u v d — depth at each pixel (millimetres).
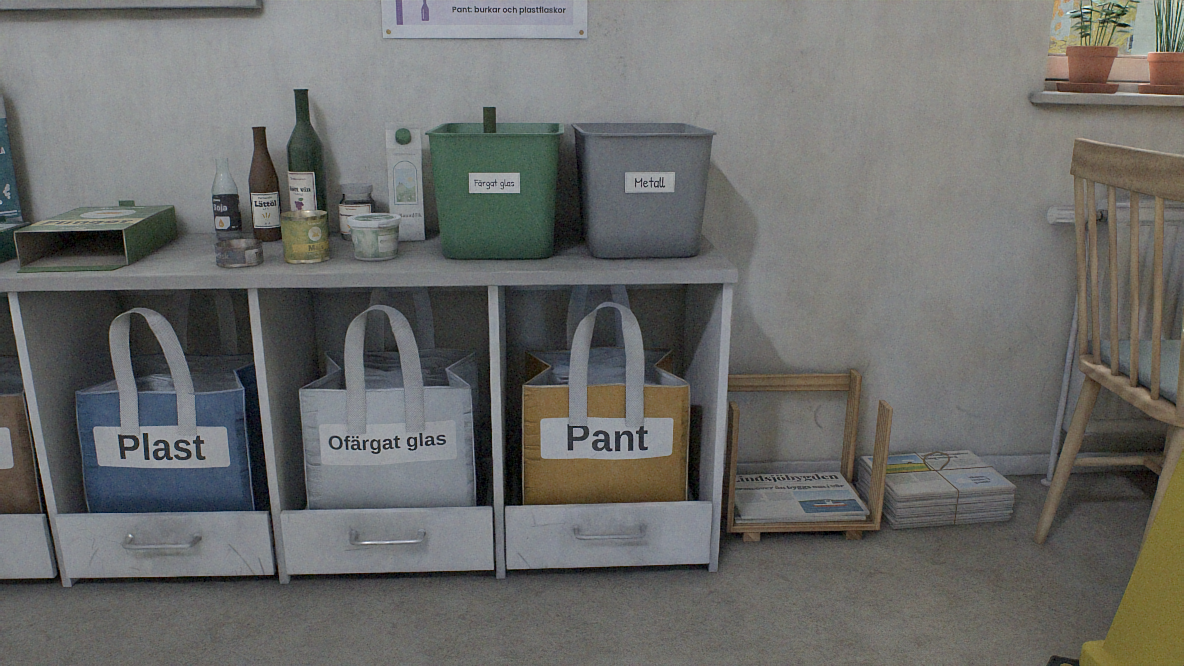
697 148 1607
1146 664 1203
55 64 1805
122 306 1956
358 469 1703
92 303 1811
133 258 1619
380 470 1707
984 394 2152
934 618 1629
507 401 2077
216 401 1666
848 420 2071
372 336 1905
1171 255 1981
